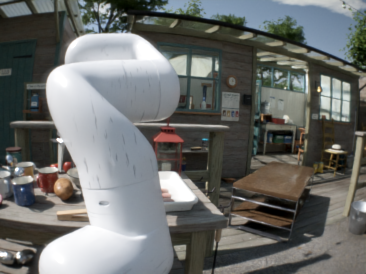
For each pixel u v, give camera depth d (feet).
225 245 5.652
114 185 0.632
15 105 8.716
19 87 8.671
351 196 6.604
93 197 0.643
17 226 1.666
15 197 1.936
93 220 0.658
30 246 3.067
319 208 7.731
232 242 5.798
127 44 1.121
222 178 11.586
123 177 0.640
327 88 17.803
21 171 2.179
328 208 7.611
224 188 10.314
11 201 1.999
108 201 0.631
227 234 6.247
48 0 8.223
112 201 0.632
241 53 11.360
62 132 0.656
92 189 0.641
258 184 6.412
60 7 9.113
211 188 4.899
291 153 19.696
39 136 9.245
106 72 0.808
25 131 3.778
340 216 6.772
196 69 22.175
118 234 0.612
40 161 9.378
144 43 1.123
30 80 8.757
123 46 1.109
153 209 0.693
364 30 62.889
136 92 0.859
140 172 0.671
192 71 21.705
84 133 0.625
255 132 18.538
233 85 11.267
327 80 17.725
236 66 11.375
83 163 0.643
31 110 8.152
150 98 0.895
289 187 6.101
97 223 0.650
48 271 0.440
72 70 0.710
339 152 12.016
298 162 15.257
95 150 0.628
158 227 0.698
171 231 2.082
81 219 1.941
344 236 5.382
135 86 0.854
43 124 3.766
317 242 5.359
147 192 0.684
